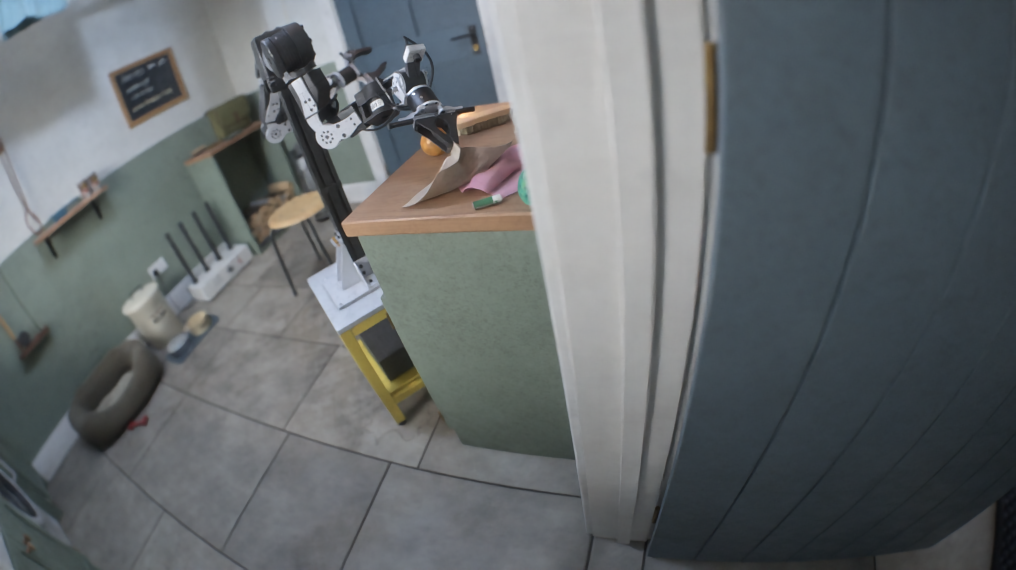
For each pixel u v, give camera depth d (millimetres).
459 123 1030
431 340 944
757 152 252
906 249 247
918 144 197
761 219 283
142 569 903
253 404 1540
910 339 293
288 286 2246
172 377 1770
